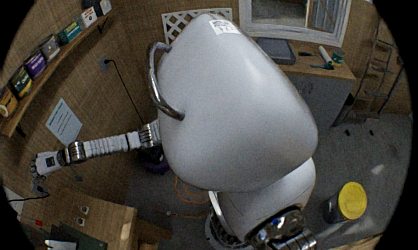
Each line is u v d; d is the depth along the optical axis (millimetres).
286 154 124
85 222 750
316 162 1668
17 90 497
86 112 1183
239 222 269
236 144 111
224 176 129
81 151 541
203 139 120
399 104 1633
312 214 1367
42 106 766
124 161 1723
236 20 1415
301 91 1332
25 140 639
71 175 1006
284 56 1347
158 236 1148
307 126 126
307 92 1375
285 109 105
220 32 141
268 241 246
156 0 1310
